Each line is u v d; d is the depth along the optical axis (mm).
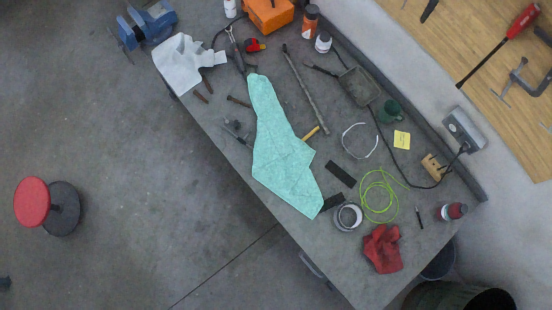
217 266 2146
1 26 2687
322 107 1485
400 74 1361
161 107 2421
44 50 2575
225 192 2271
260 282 2123
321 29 1590
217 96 1494
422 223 1358
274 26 1531
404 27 1113
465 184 1402
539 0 572
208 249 2173
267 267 2149
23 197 1767
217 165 2316
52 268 2098
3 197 2222
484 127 1098
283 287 2115
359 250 1331
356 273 1307
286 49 1526
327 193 1390
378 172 1414
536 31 607
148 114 2407
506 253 1414
